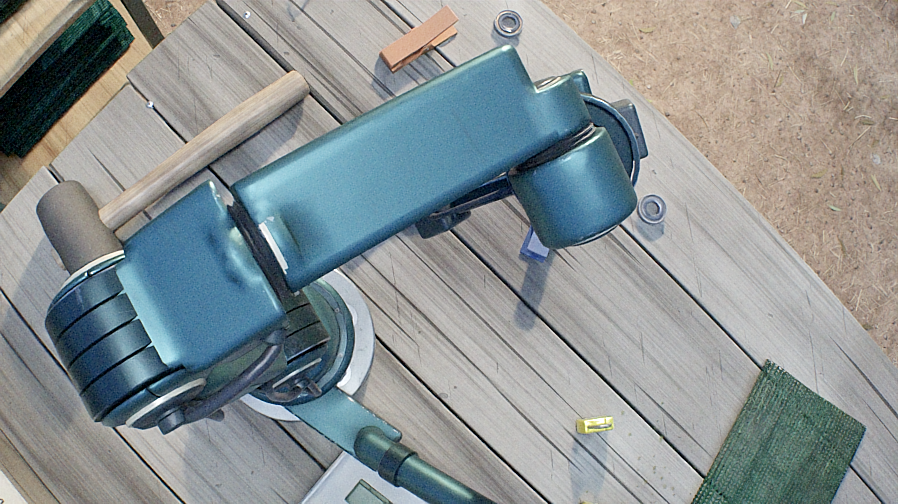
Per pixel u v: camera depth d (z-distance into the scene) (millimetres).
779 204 1714
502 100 302
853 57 1798
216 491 698
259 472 705
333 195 282
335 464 660
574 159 307
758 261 780
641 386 749
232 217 277
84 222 670
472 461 724
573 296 757
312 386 548
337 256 283
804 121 1753
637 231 773
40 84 1286
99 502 684
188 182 740
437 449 723
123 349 267
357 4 783
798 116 1753
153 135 744
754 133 1734
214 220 272
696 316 765
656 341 757
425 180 293
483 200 396
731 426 751
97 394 267
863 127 1769
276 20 773
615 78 796
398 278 745
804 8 1805
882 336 1689
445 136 295
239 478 703
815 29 1798
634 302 761
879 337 1688
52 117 1410
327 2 780
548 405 739
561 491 727
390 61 760
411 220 292
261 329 271
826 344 774
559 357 747
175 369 276
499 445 729
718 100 1738
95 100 1445
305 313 509
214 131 717
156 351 271
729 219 784
